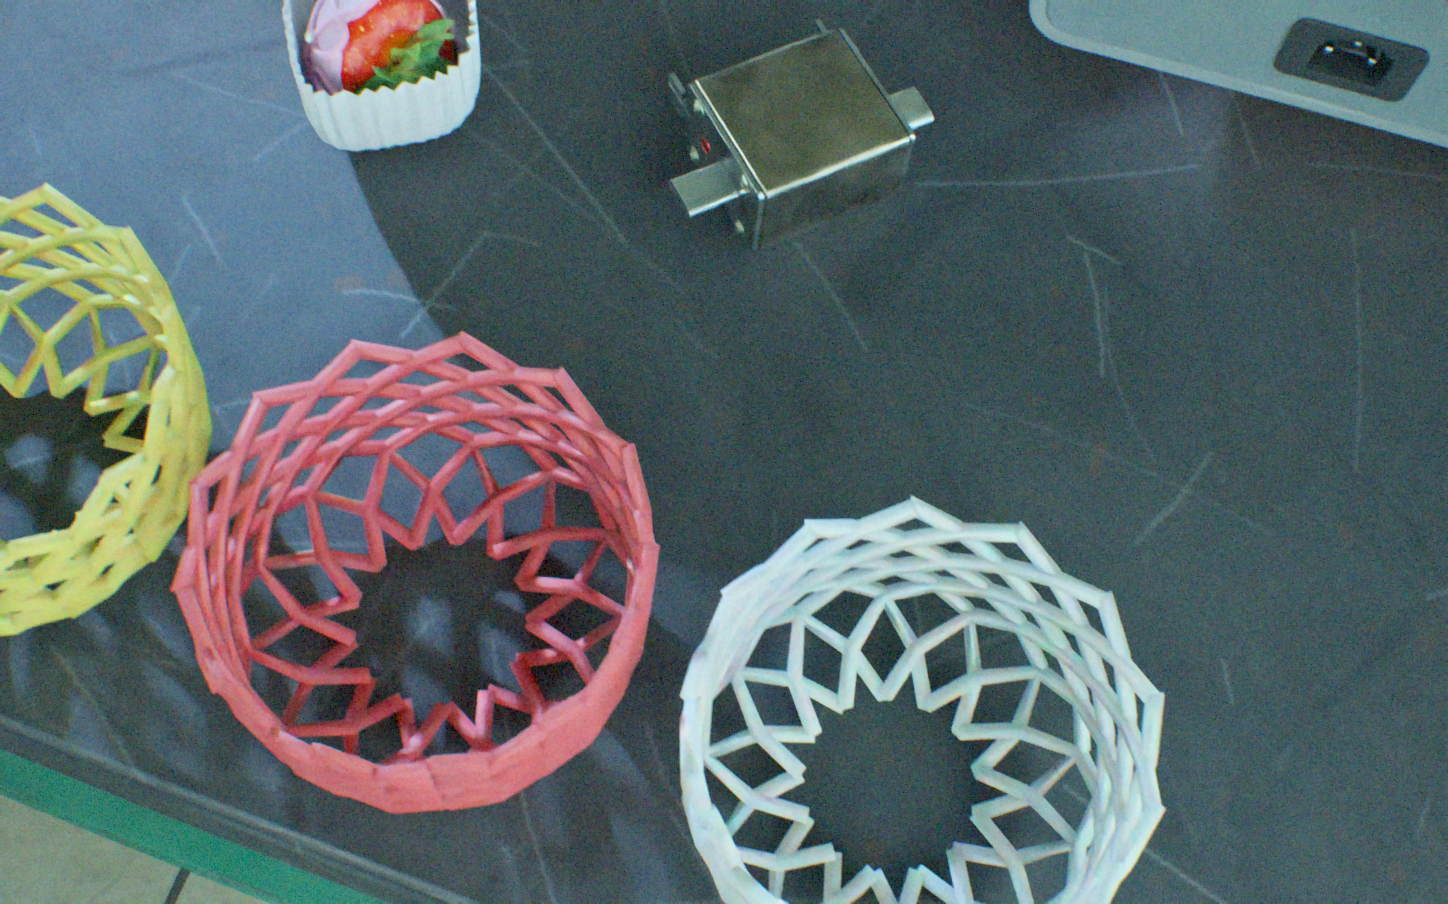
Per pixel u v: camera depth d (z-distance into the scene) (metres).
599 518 0.407
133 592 0.400
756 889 0.328
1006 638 0.414
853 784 0.395
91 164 0.454
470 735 0.387
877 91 0.451
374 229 0.452
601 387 0.436
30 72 0.467
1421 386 0.458
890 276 0.459
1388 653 0.421
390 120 0.441
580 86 0.479
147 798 0.393
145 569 0.403
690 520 0.421
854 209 0.465
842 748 0.398
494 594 0.408
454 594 0.407
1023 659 0.412
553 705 0.391
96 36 0.474
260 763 0.385
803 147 0.440
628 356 0.441
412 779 0.332
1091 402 0.447
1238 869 0.393
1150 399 0.449
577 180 0.465
